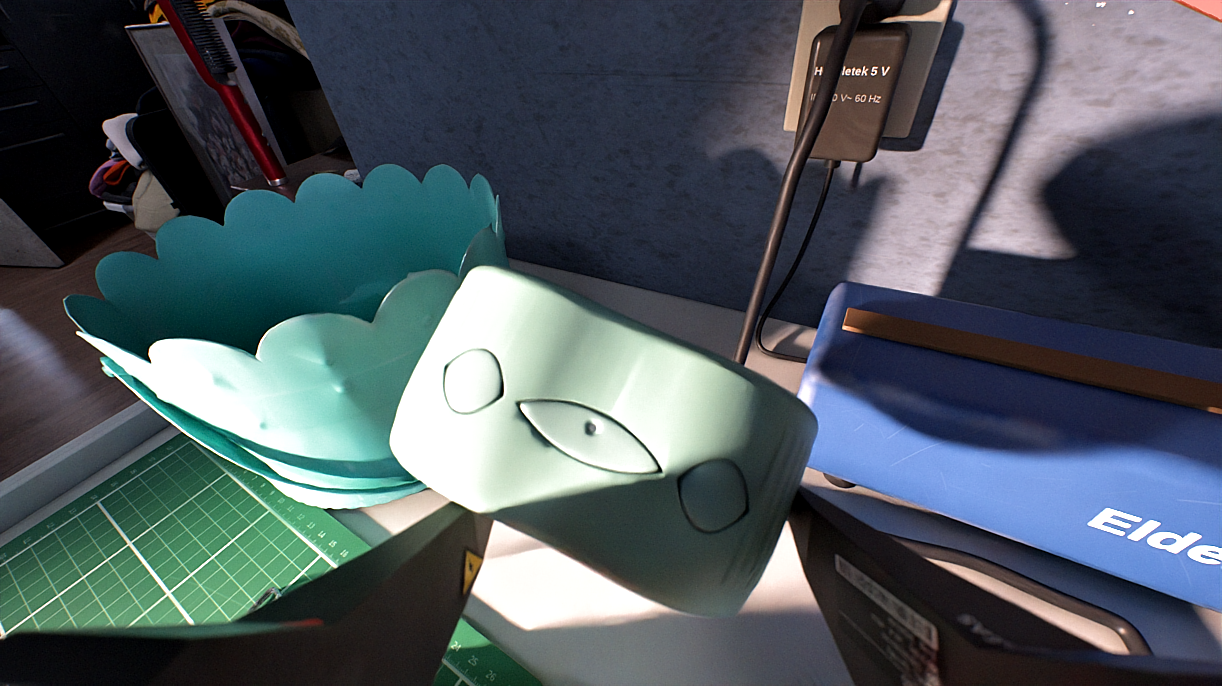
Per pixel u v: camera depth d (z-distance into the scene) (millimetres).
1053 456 164
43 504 274
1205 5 113
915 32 233
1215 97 201
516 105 382
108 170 2071
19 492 263
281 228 294
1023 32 218
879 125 238
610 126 351
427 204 312
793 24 259
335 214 307
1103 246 250
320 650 65
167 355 164
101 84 2504
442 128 438
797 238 332
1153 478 152
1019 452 170
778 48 269
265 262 293
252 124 699
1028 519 185
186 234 255
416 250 334
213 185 1928
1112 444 156
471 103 404
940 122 253
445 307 199
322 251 314
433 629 92
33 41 2274
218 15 1660
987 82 234
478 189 280
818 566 100
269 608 71
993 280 286
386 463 226
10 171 2317
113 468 286
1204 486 147
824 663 177
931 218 283
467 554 104
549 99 363
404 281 178
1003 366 186
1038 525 185
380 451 219
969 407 174
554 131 379
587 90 343
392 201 313
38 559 238
